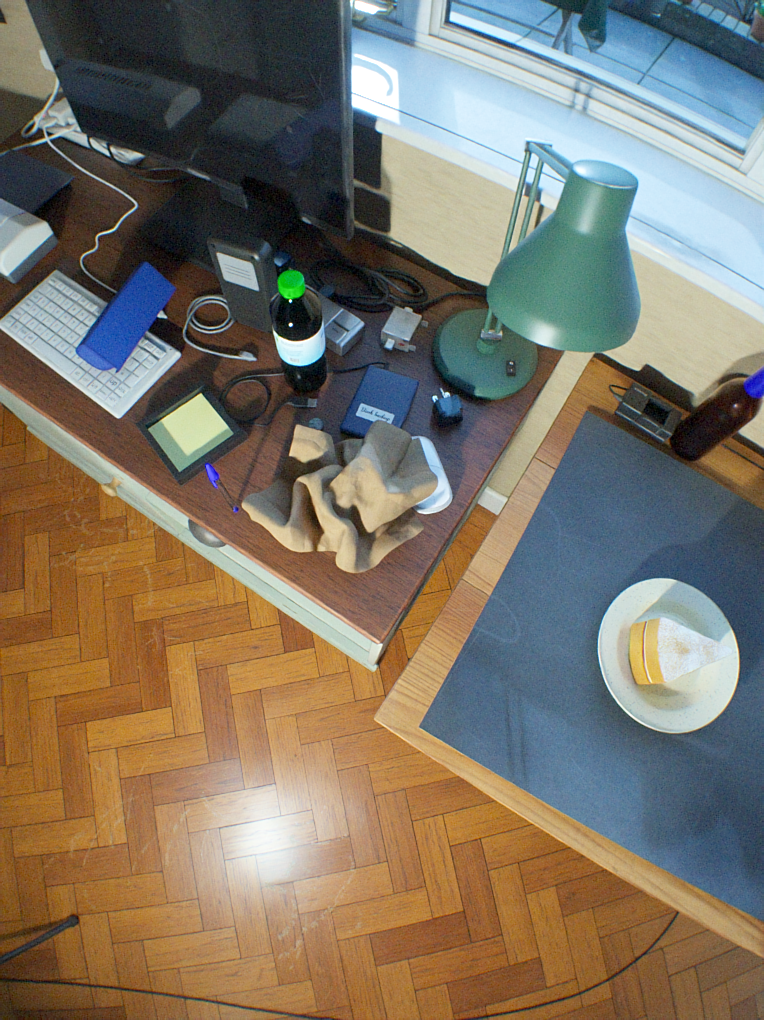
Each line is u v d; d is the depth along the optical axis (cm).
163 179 92.0
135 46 60.0
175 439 74.5
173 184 92.4
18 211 82.7
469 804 127.3
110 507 150.2
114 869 120.6
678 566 70.3
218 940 116.2
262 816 125.7
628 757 62.5
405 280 84.9
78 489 151.8
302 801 127.0
